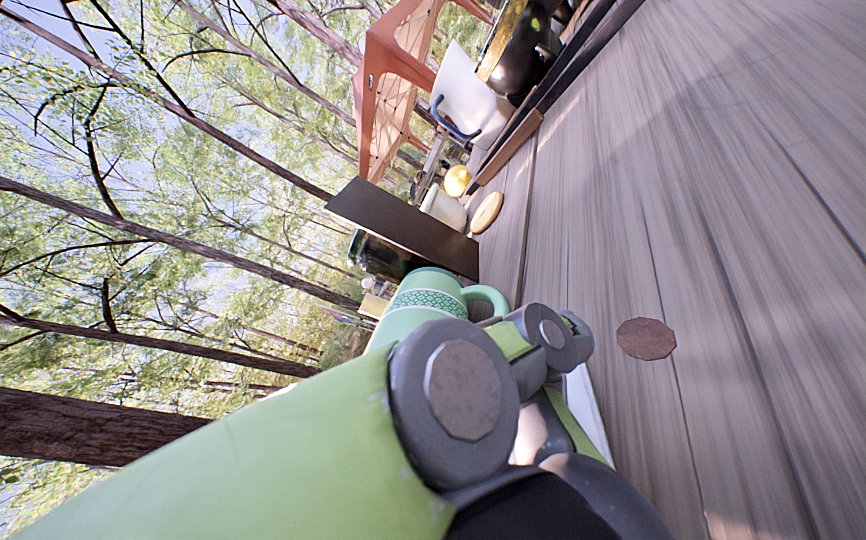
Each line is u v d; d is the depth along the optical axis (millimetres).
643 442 65
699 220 75
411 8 2575
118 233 6935
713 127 83
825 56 64
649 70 125
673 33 121
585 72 194
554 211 152
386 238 183
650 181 97
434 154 2752
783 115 67
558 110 212
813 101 63
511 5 212
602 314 92
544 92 246
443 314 142
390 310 153
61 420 2052
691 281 71
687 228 78
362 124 3010
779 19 78
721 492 50
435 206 293
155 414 2442
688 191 82
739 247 64
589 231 117
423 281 174
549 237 145
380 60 2264
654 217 89
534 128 234
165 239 5591
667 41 122
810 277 52
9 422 1905
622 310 86
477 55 13691
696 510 52
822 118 60
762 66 77
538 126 232
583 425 76
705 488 53
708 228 72
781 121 67
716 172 77
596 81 172
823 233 52
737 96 80
